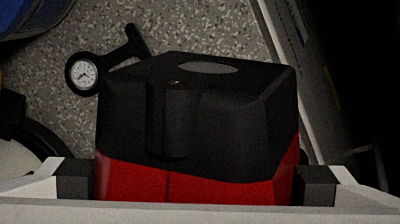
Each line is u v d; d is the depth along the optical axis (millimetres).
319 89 648
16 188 114
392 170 1301
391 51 1233
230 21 410
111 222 83
